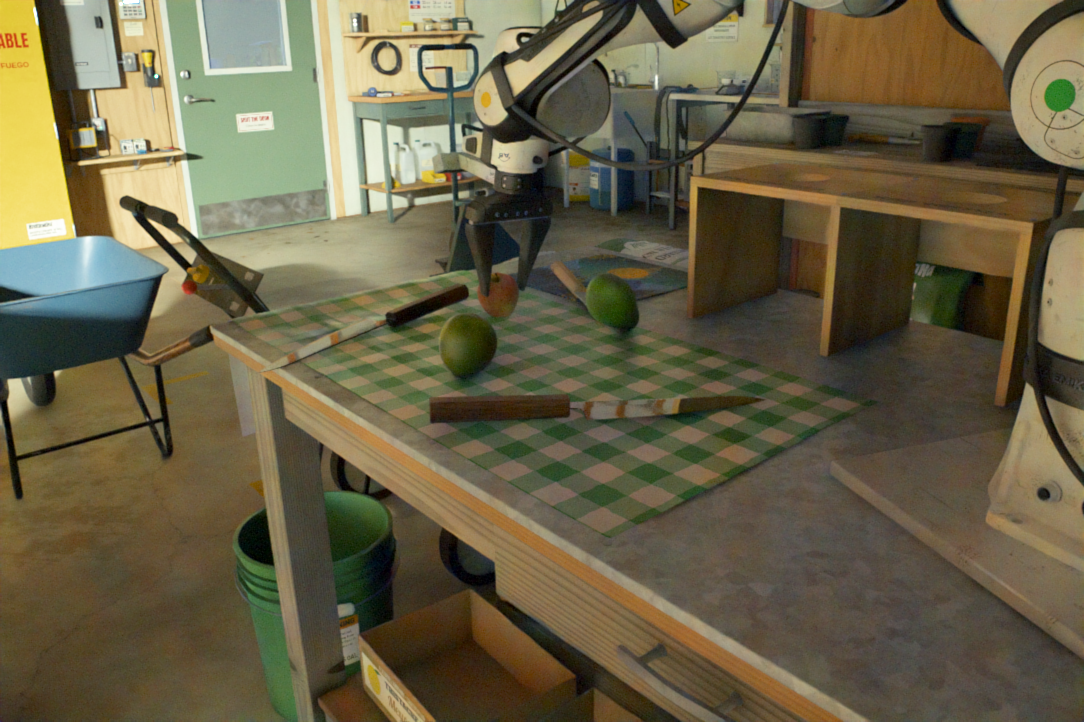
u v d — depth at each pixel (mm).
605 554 705
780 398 996
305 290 4807
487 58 7265
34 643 1973
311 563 1398
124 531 2437
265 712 1759
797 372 1074
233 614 2070
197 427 3103
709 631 616
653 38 959
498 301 1281
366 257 5512
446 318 1313
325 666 1464
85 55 5296
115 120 5586
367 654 1429
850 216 1079
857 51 3176
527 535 772
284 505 1342
